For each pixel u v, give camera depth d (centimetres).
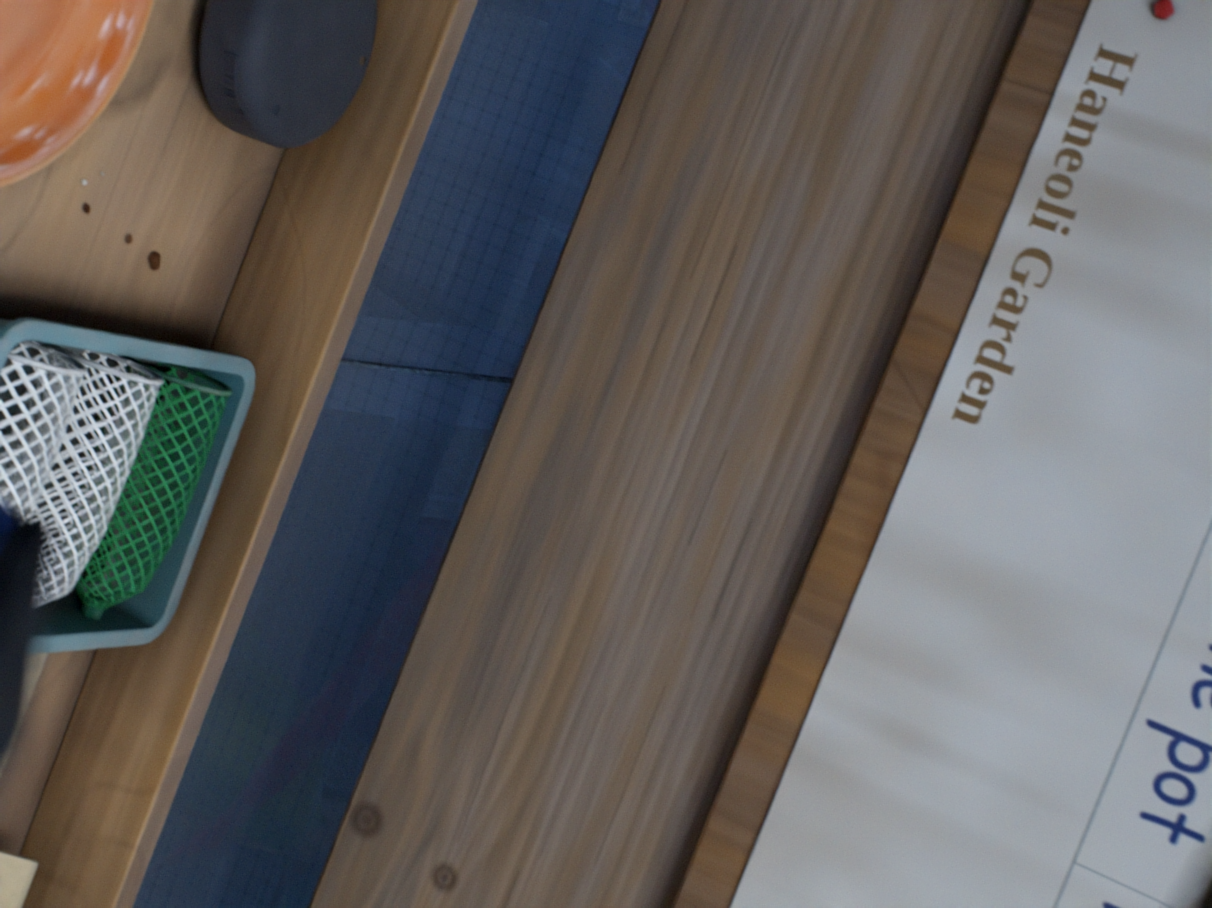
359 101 82.7
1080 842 72.8
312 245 82.9
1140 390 73.4
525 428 83.9
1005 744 74.1
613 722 81.2
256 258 83.9
